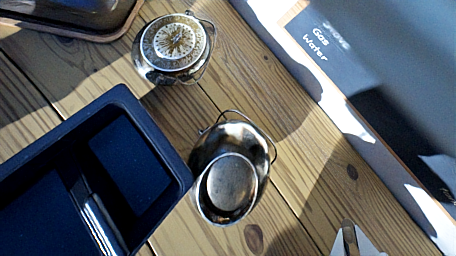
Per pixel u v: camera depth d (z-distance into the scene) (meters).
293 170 0.477
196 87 0.477
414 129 0.370
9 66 0.417
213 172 0.360
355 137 0.513
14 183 0.332
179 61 0.404
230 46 0.529
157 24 0.416
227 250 0.410
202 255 0.400
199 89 0.477
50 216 0.370
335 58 0.403
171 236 0.397
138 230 0.351
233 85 0.499
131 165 0.407
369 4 0.051
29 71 0.420
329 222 0.466
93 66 0.444
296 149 0.492
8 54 0.423
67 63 0.436
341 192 0.490
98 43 0.459
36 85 0.416
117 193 0.391
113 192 0.382
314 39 0.414
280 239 0.435
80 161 0.355
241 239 0.419
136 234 0.342
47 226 0.367
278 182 0.462
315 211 0.465
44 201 0.373
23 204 0.369
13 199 0.367
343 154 0.518
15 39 0.432
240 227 0.424
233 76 0.506
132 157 0.411
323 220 0.464
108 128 0.416
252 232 0.426
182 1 0.535
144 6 0.507
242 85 0.505
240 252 0.414
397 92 0.059
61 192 0.380
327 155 0.507
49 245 0.363
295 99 0.528
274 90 0.521
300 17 0.407
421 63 0.050
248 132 0.390
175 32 0.416
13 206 0.366
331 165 0.502
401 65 0.054
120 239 0.312
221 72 0.502
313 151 0.501
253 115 0.490
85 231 0.374
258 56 0.540
